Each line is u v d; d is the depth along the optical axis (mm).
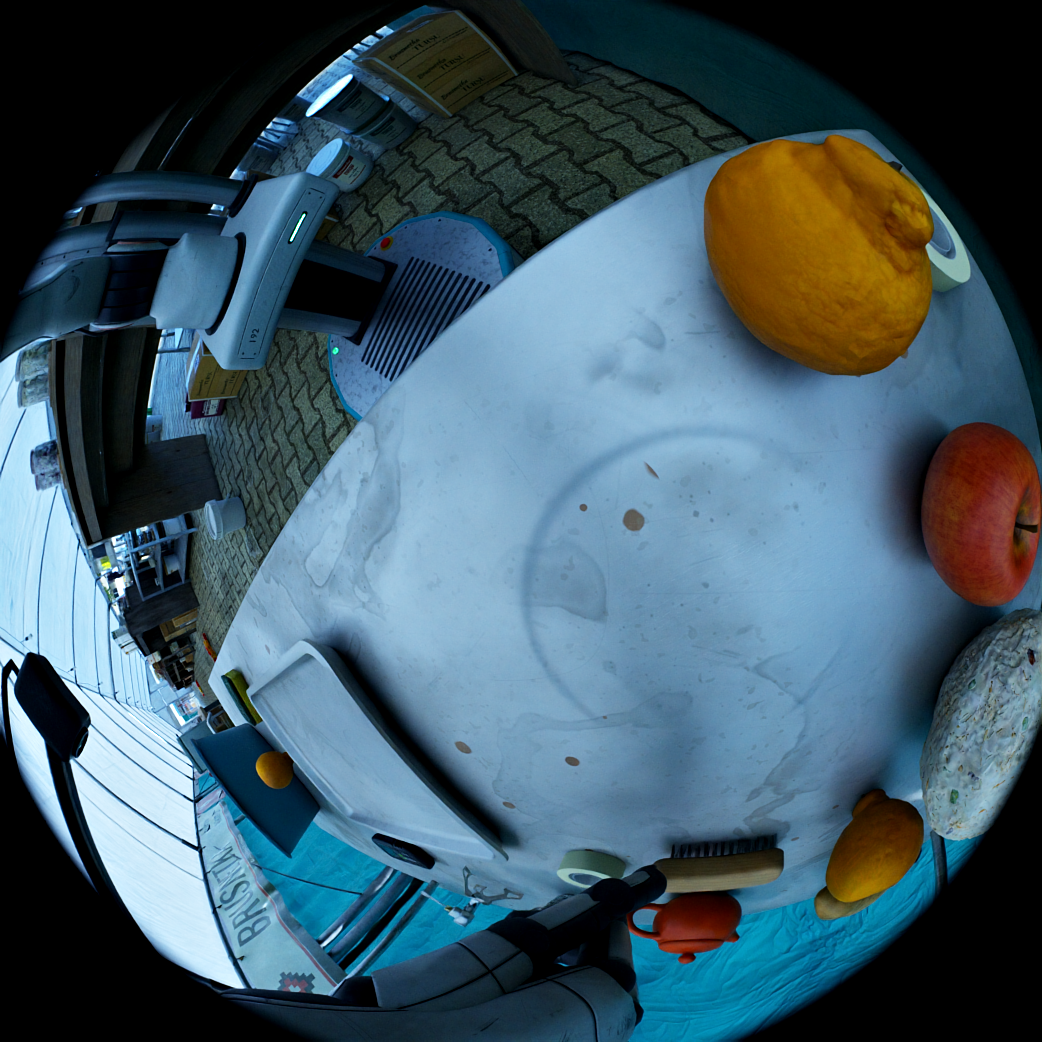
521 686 167
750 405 96
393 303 723
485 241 595
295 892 660
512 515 143
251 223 238
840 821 104
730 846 143
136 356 814
